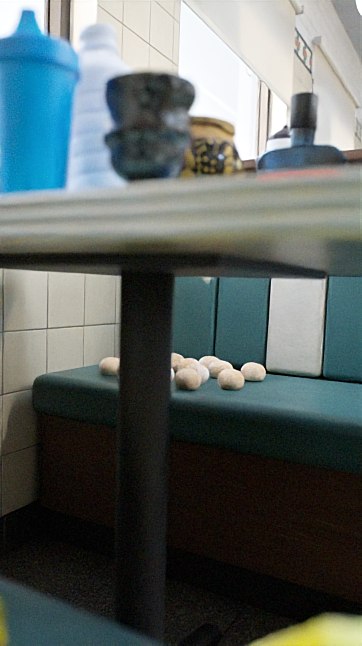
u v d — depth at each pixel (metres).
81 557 1.340
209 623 1.089
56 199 0.364
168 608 1.137
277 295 1.439
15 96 0.429
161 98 0.437
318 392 1.206
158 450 0.736
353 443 0.947
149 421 0.726
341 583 1.019
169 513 1.203
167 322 0.731
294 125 0.792
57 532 1.422
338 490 1.014
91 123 0.555
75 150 0.564
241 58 2.361
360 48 4.399
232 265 0.506
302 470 1.047
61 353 1.487
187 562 1.227
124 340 0.730
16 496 1.370
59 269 0.719
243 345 1.484
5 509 1.339
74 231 0.358
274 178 0.289
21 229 0.382
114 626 0.359
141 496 0.733
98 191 0.347
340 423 0.966
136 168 0.448
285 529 1.070
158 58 1.823
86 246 0.440
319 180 0.276
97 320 1.620
